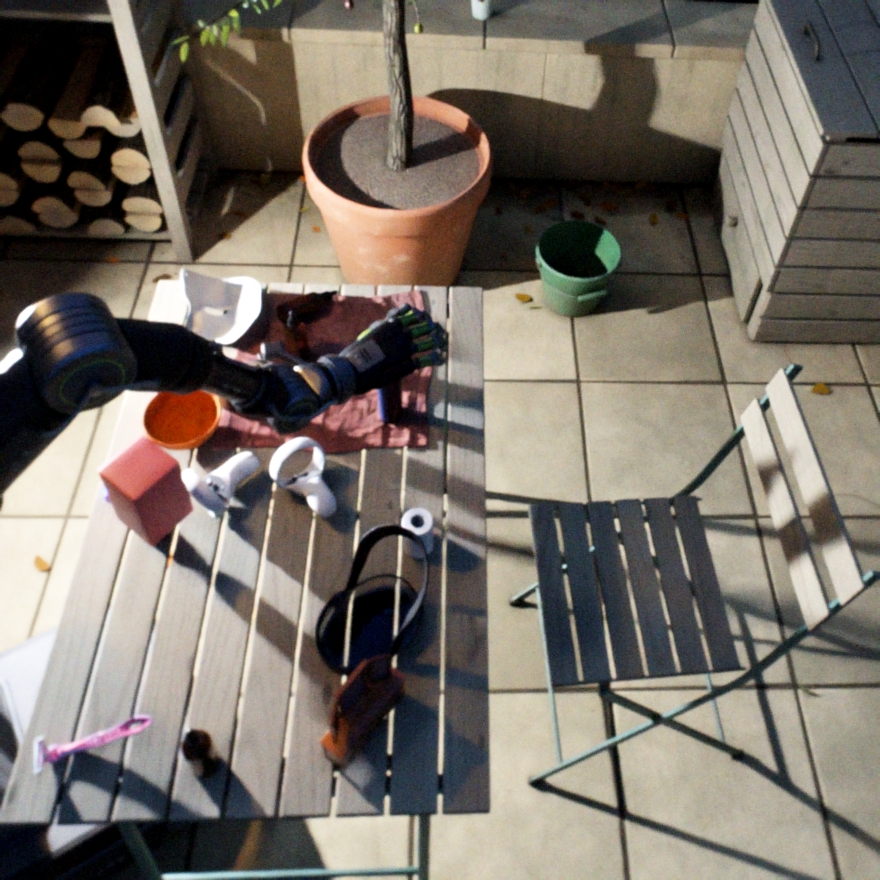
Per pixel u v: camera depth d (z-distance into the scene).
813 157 2.254
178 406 1.559
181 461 1.514
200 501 1.452
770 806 1.903
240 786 1.204
